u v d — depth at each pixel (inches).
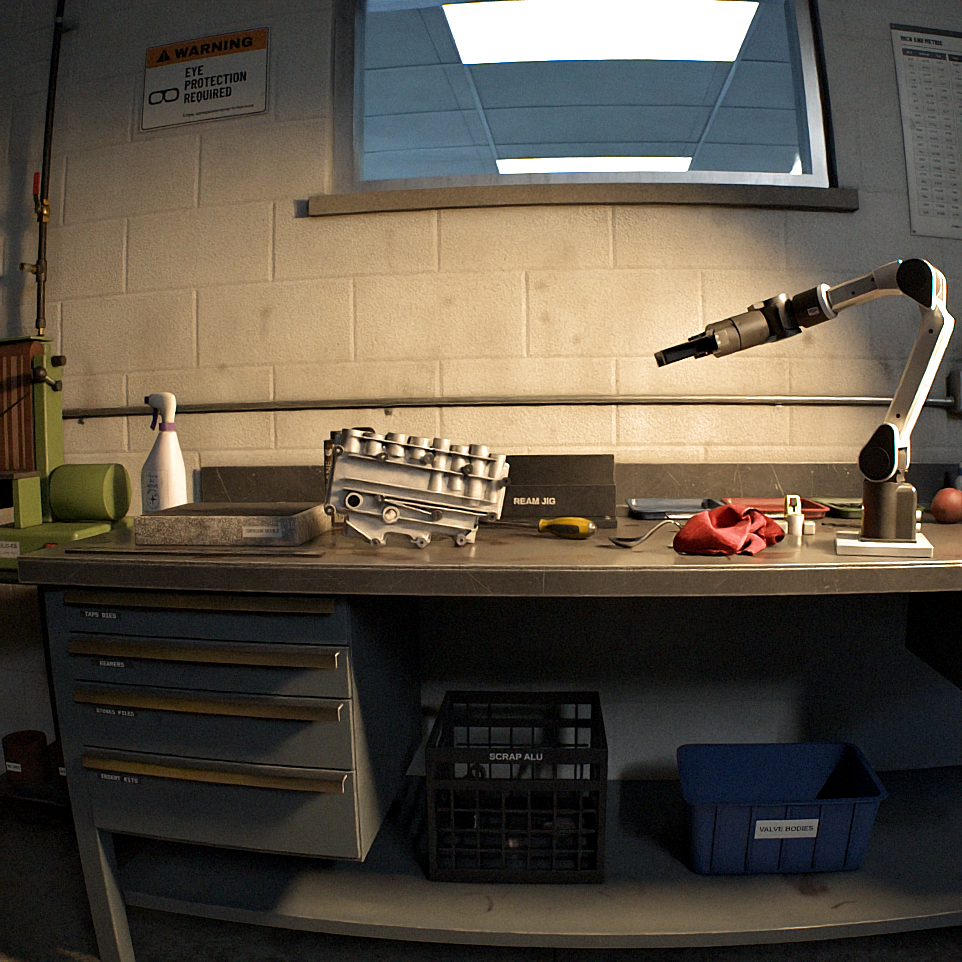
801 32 71.75
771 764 66.97
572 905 55.83
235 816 51.91
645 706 77.60
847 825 56.10
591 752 57.73
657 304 74.28
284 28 75.77
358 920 54.17
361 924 53.88
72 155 79.46
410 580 47.77
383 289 77.00
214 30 76.58
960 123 68.89
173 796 52.33
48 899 67.09
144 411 79.94
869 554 46.72
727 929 51.29
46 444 67.49
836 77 70.19
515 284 75.59
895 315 71.71
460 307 76.35
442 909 55.73
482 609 78.56
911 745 74.88
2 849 75.15
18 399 67.08
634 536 57.10
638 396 74.41
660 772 78.00
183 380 80.00
